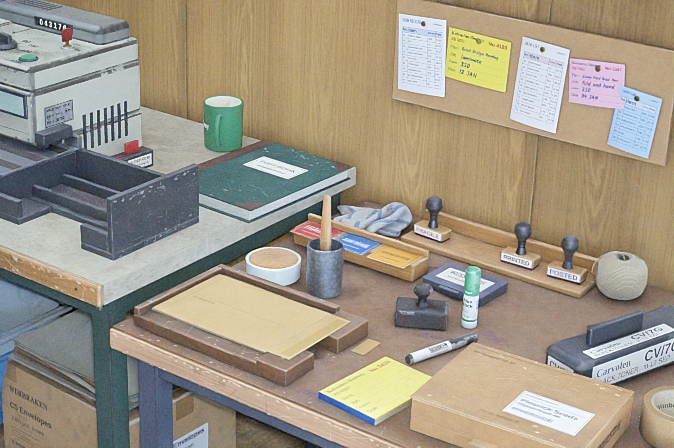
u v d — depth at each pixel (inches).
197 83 110.55
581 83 88.89
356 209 100.40
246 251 95.78
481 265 92.48
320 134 104.44
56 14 100.70
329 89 102.59
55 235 89.39
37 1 104.00
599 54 87.65
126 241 86.53
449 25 93.77
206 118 104.38
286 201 95.32
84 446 102.07
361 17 98.81
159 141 106.88
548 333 84.00
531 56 90.55
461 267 90.97
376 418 73.27
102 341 86.23
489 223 97.57
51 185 95.73
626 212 90.71
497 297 88.46
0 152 94.81
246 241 95.47
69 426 102.60
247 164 99.76
